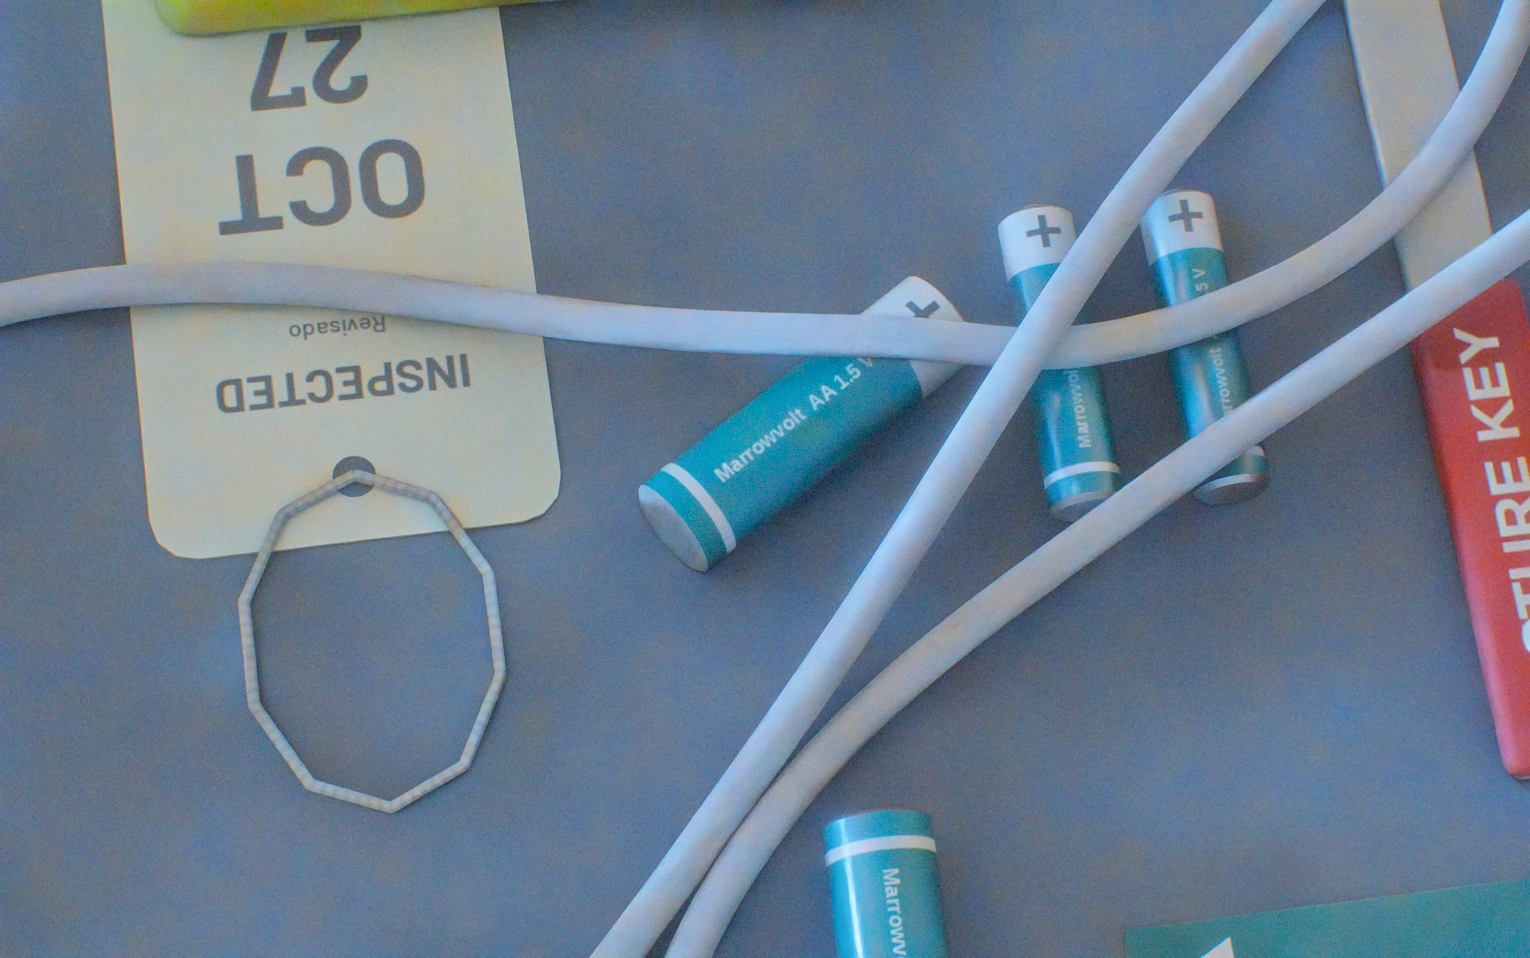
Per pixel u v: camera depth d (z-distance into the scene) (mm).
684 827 444
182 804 440
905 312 455
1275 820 449
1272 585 461
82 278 458
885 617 455
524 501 457
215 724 444
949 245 474
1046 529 461
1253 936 443
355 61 477
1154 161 465
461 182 472
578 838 442
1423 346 469
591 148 476
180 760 442
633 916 434
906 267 473
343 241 468
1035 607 457
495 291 459
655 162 476
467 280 467
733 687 451
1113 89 484
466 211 470
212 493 454
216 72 475
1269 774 452
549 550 455
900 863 429
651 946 435
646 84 480
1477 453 464
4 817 438
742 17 484
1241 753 452
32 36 476
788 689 442
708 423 463
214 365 460
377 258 467
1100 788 449
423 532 454
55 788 440
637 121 478
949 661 448
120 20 477
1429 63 486
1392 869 448
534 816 443
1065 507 454
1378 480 467
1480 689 458
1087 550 450
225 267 459
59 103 473
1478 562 458
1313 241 478
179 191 469
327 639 449
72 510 453
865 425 453
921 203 476
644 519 458
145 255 465
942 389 467
